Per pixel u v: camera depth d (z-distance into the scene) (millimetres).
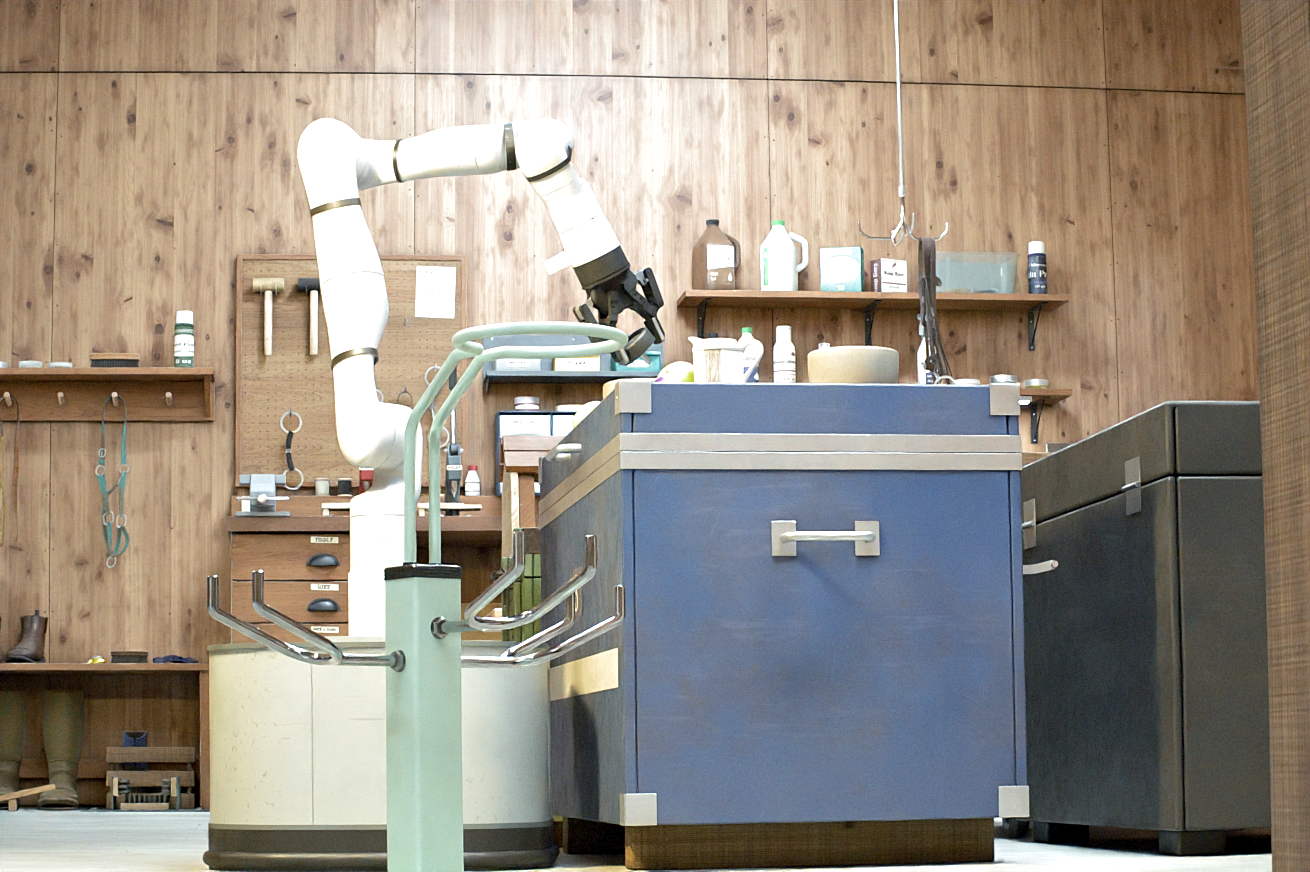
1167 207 9674
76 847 4665
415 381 9240
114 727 9011
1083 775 4055
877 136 9561
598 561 3747
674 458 3548
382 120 9339
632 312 9383
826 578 3564
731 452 3561
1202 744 3603
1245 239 9702
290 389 9182
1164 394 9600
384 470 3898
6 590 9009
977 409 3620
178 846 4751
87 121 9206
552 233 9375
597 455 3749
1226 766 3604
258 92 9294
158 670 8657
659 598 3528
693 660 3526
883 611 3572
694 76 9498
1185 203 9686
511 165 3932
